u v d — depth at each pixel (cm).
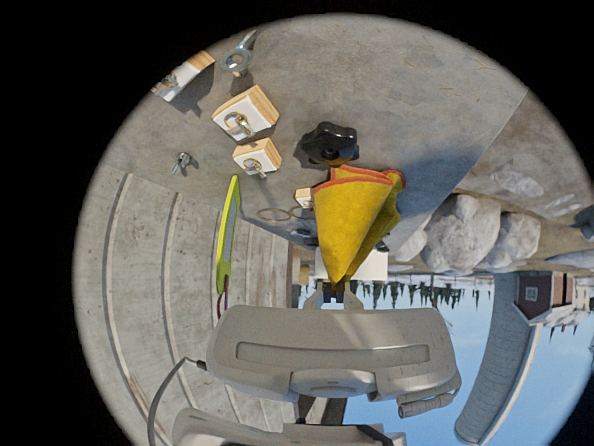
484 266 518.8
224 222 11.5
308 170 12.7
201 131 5.1
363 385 8.7
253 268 82.9
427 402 8.1
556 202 46.0
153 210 24.4
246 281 78.3
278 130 7.4
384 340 11.1
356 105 5.6
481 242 124.0
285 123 6.8
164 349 28.9
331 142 7.4
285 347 10.5
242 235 71.8
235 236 67.0
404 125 6.7
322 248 16.6
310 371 8.1
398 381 8.6
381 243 37.7
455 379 9.2
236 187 12.9
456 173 10.2
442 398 8.1
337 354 10.5
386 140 8.4
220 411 45.1
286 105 5.3
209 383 45.1
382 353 10.5
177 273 37.8
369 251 18.2
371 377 8.6
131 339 16.8
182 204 35.6
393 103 5.1
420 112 5.3
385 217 17.5
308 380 7.8
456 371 9.7
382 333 11.6
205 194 13.8
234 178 11.5
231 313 12.0
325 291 16.4
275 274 106.1
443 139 6.9
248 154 8.1
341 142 7.4
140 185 16.3
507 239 128.2
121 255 15.3
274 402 92.6
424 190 14.5
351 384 8.3
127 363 12.4
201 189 12.5
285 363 9.6
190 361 8.9
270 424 80.8
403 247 152.4
